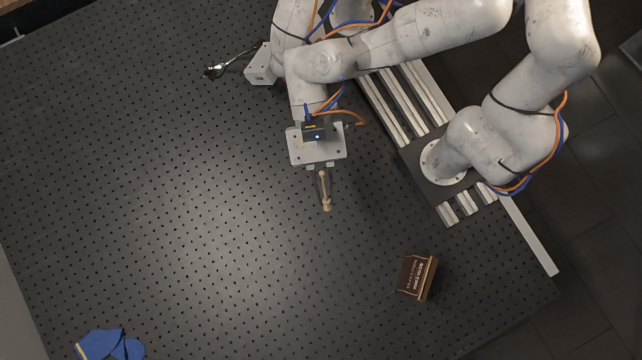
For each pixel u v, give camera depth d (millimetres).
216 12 1315
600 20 2287
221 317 1151
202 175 1222
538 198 2115
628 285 2037
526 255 1176
